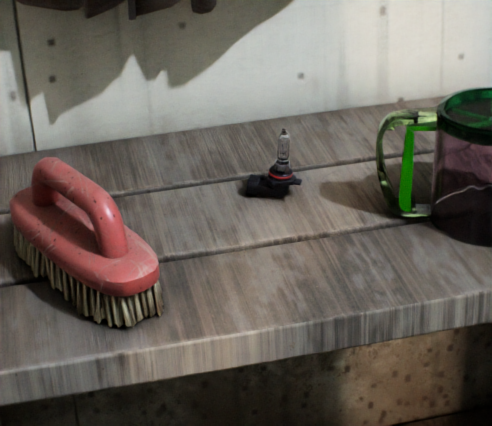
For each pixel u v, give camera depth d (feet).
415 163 3.337
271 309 2.690
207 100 3.609
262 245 2.987
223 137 3.559
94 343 2.598
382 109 3.696
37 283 2.841
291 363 4.181
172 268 2.876
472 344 4.337
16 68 3.416
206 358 2.625
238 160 3.409
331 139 3.510
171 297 2.757
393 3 3.592
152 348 2.581
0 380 2.528
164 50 3.496
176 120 3.618
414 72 3.726
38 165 2.792
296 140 3.515
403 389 4.365
